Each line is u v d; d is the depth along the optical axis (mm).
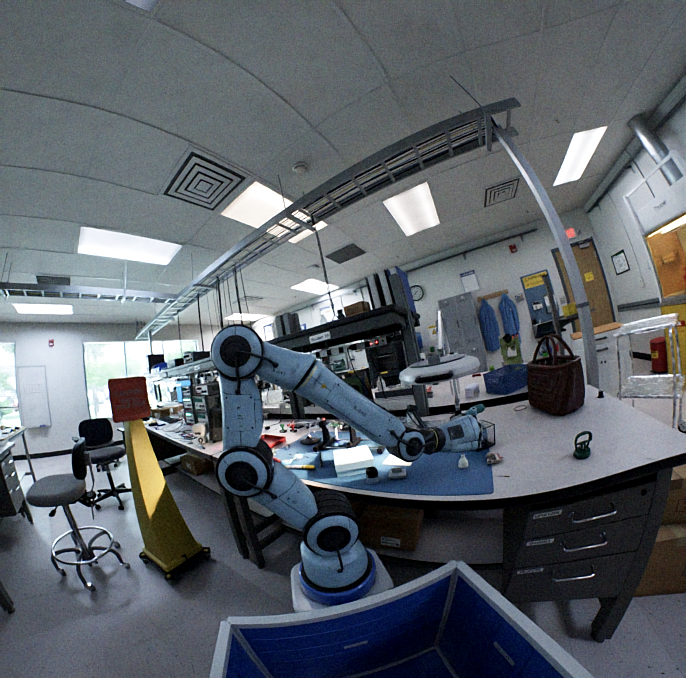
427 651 207
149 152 1158
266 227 1804
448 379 416
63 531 945
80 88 496
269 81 885
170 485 2205
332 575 344
